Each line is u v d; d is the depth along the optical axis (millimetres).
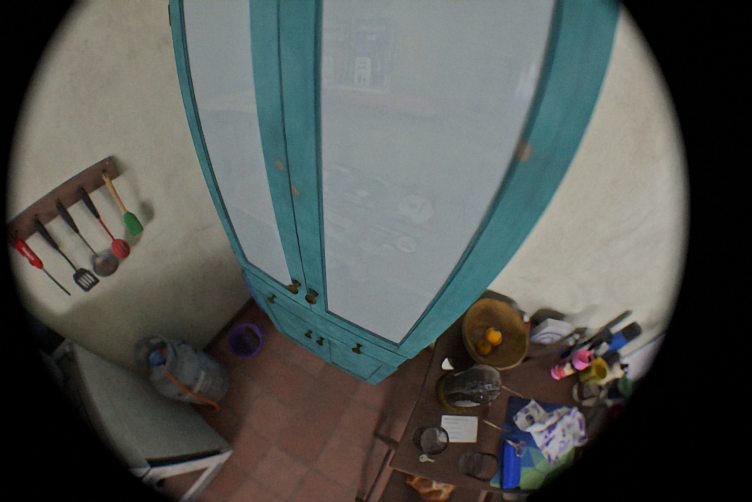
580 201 397
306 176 313
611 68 206
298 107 252
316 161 289
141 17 342
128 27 324
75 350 300
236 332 1213
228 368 1047
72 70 235
